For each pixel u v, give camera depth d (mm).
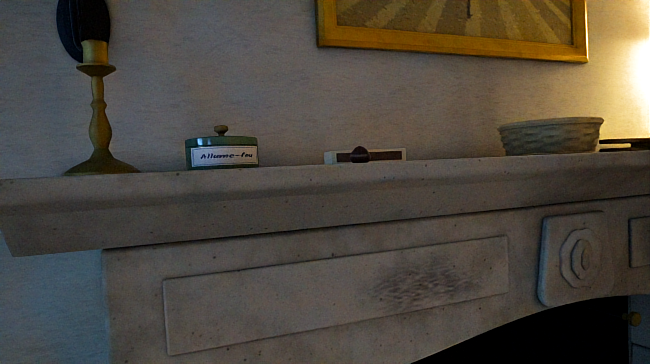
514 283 784
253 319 605
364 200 621
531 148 870
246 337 602
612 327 1333
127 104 797
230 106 865
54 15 753
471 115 1078
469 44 1053
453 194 678
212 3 850
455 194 680
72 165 766
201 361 587
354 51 961
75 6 652
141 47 805
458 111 1063
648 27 1319
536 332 1528
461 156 1068
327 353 653
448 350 1629
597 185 801
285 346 630
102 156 627
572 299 812
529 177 707
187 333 574
